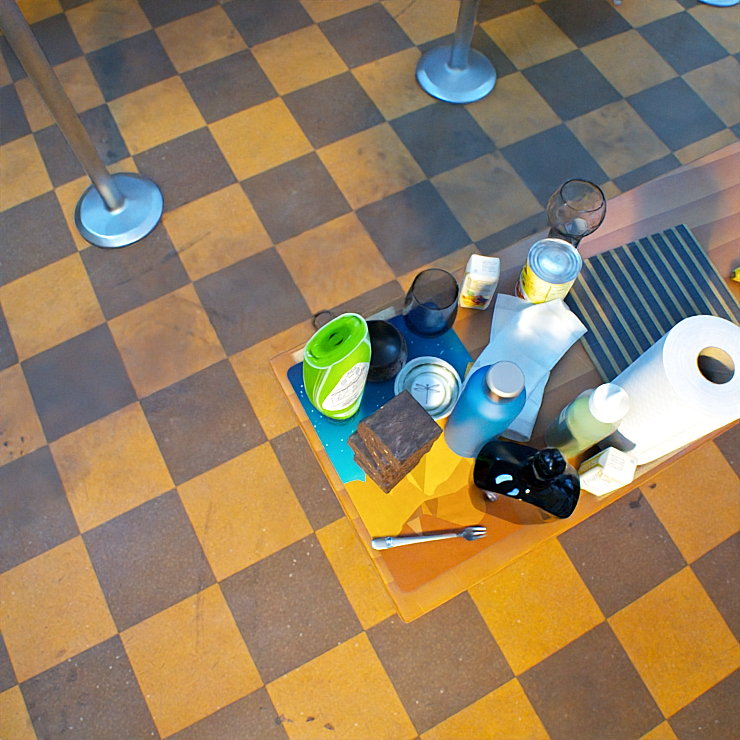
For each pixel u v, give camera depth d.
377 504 0.822
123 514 1.735
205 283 1.999
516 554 0.803
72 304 1.968
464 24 2.086
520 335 0.899
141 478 1.773
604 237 0.978
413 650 1.619
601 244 0.973
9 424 1.823
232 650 1.613
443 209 2.112
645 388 0.691
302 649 1.617
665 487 1.780
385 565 0.797
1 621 1.625
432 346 0.903
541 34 2.430
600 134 2.246
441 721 1.557
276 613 1.648
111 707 1.556
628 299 0.934
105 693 1.568
